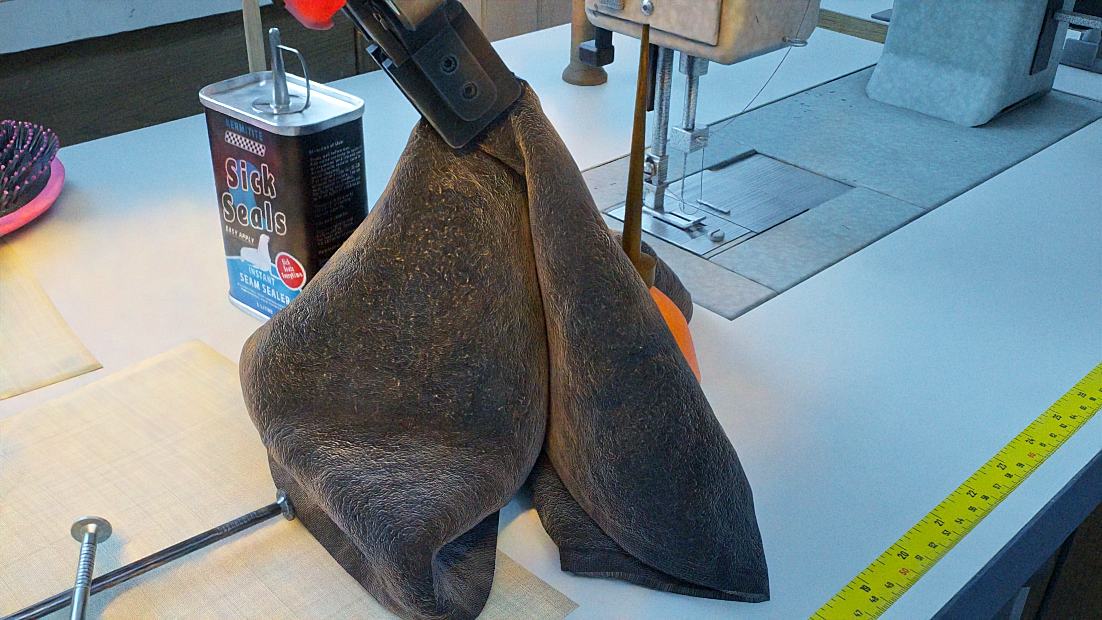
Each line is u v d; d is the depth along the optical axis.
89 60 0.806
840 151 0.736
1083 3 0.839
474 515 0.364
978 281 0.580
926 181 0.695
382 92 0.817
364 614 0.365
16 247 0.588
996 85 0.778
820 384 0.492
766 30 0.536
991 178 0.702
